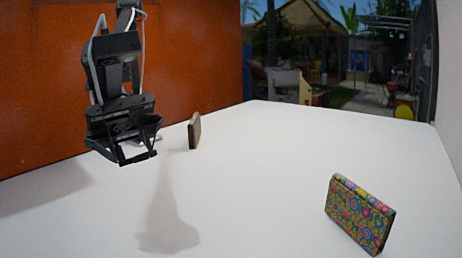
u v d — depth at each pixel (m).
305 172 0.754
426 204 0.481
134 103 0.381
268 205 0.599
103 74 0.371
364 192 0.428
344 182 0.482
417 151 0.808
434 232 0.375
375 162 0.769
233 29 2.645
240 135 1.128
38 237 0.440
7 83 1.118
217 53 2.505
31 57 1.216
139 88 0.984
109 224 0.526
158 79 2.012
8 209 0.518
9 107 1.150
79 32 1.437
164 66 2.037
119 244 0.462
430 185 0.559
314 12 8.982
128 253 0.438
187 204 0.619
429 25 2.432
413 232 0.401
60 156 1.461
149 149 0.393
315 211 0.554
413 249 0.353
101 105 0.357
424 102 3.076
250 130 1.193
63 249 0.420
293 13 9.608
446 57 0.839
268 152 0.928
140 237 0.490
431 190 0.534
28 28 1.158
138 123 0.411
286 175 0.746
